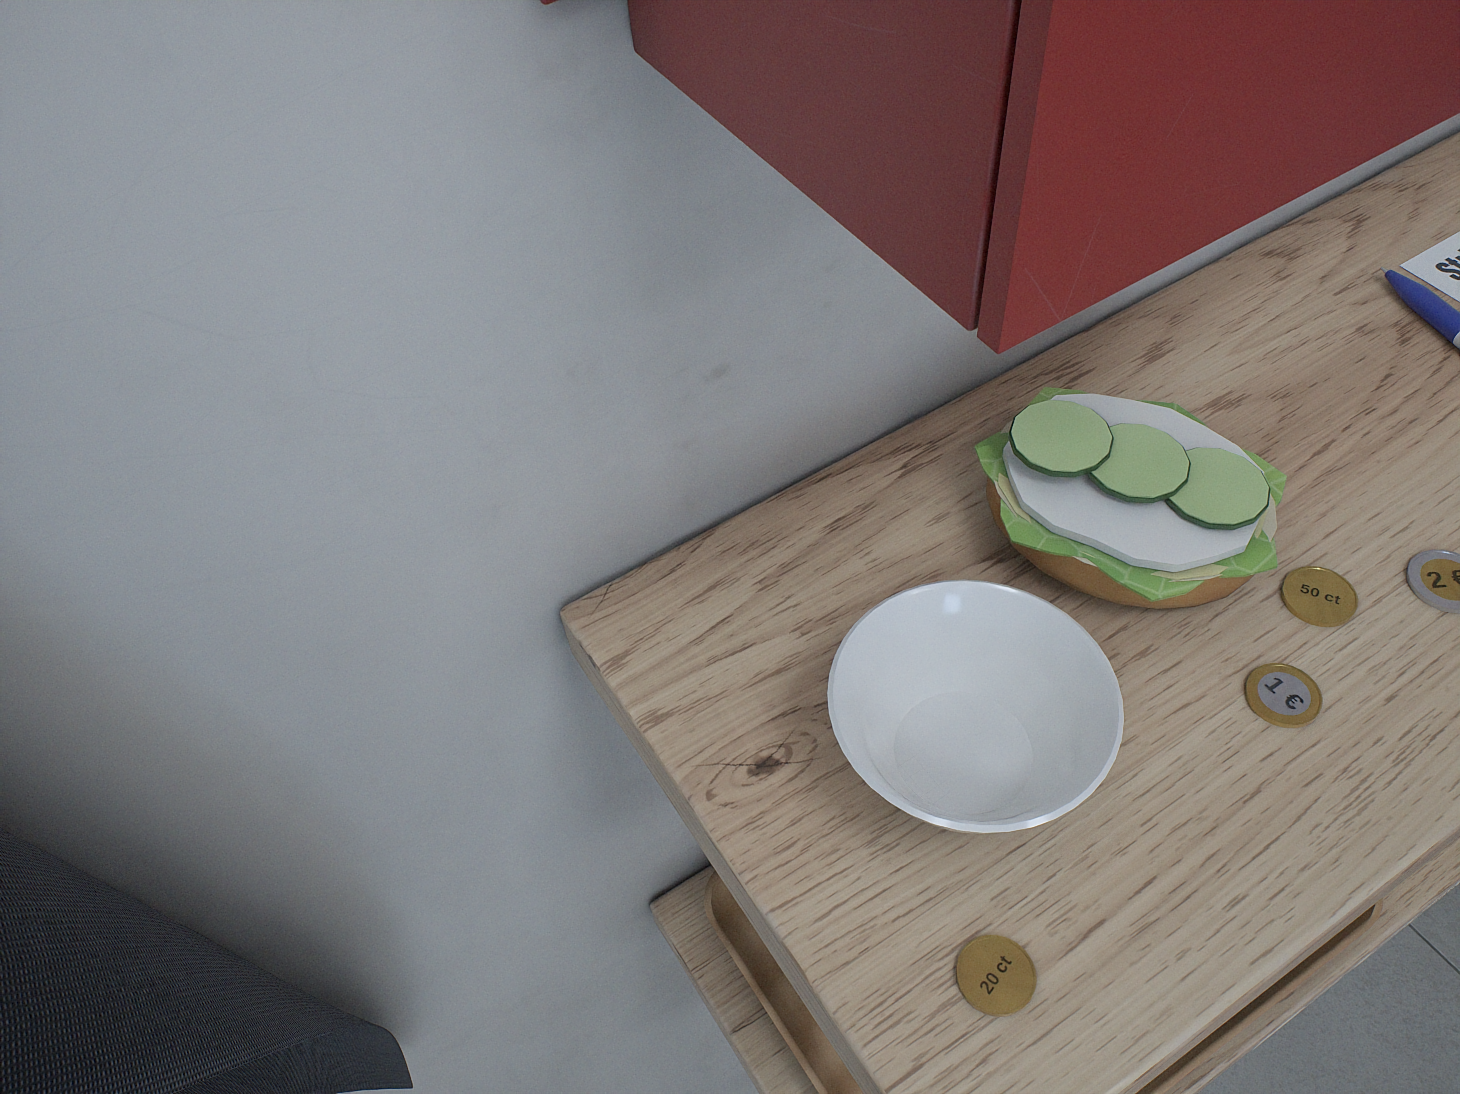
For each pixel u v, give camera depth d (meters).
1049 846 0.355
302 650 0.371
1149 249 0.220
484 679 0.433
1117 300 0.502
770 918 0.347
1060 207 0.196
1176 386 0.470
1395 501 0.427
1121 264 0.218
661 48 0.277
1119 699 0.338
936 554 0.426
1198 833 0.354
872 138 0.218
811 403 0.431
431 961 0.556
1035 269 0.204
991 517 0.435
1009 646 0.372
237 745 0.383
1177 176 0.209
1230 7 0.186
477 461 0.358
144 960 0.294
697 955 0.622
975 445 0.425
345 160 0.272
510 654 0.432
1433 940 1.299
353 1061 0.537
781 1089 0.578
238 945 0.459
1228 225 0.230
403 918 0.515
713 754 0.382
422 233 0.296
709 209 0.343
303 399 0.309
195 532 0.318
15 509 0.285
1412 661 0.386
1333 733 0.372
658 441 0.398
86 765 0.353
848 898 0.349
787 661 0.402
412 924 0.523
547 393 0.356
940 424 0.466
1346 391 0.463
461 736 0.449
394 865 0.483
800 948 0.341
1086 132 0.186
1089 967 0.332
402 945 0.530
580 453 0.381
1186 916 0.339
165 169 0.252
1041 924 0.340
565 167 0.306
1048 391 0.440
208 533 0.321
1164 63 0.186
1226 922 0.337
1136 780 0.366
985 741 0.370
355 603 0.370
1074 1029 0.322
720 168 0.335
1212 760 0.369
